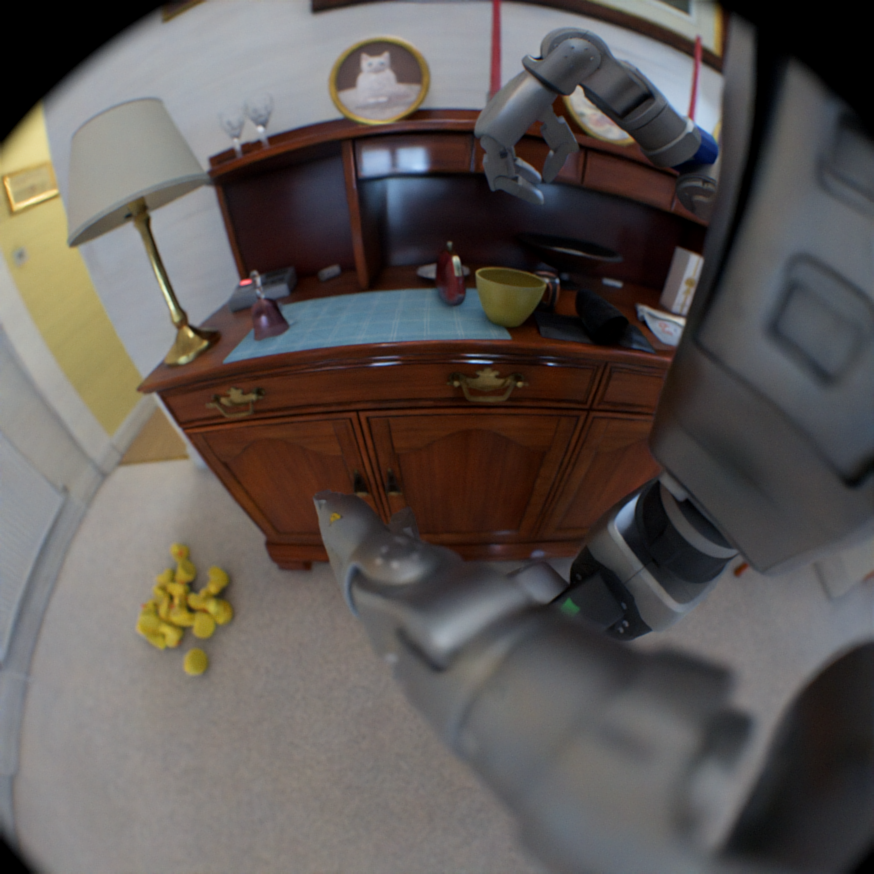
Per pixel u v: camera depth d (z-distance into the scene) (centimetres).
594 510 78.7
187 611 87.7
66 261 64.4
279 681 77.3
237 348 42.3
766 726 55.6
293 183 46.4
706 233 44.8
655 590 18.8
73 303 80.3
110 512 113.0
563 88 11.3
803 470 6.3
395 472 64.2
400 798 59.0
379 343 39.4
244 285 56.5
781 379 6.0
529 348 39.9
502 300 37.2
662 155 14.4
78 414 101.5
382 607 12.4
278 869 40.5
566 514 79.9
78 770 38.5
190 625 82.5
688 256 44.4
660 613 18.8
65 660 64.5
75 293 79.2
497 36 16.4
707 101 21.1
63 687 57.1
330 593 95.3
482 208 55.0
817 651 65.4
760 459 8.1
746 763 50.1
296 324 45.5
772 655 70.6
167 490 121.3
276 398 47.9
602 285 61.4
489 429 55.4
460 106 37.1
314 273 66.0
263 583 96.4
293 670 79.8
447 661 8.7
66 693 56.1
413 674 8.9
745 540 11.1
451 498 73.0
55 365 79.6
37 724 40.7
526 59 9.7
